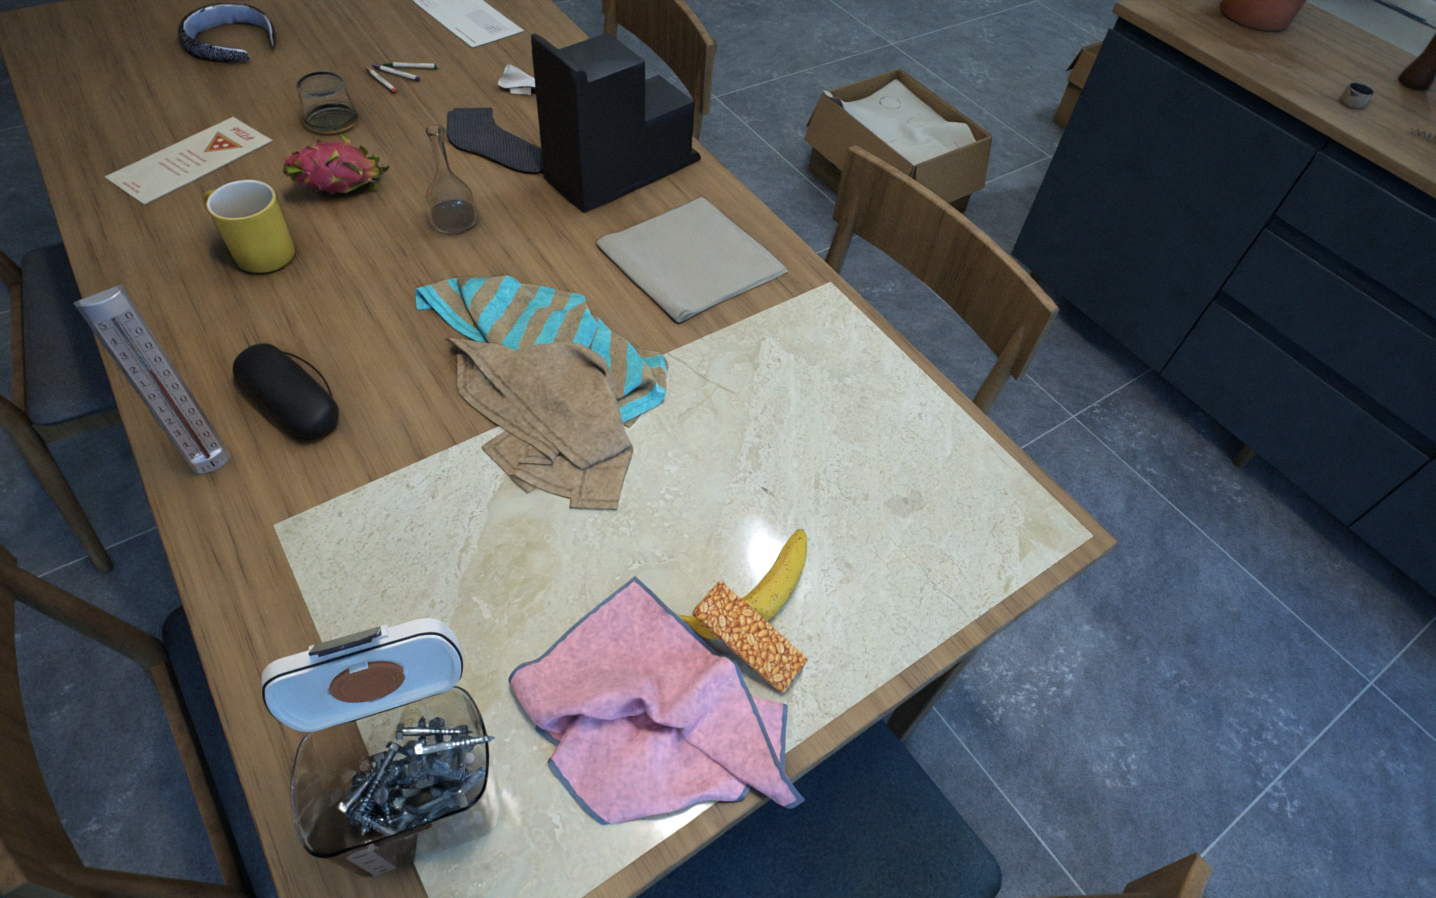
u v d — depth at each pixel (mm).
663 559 934
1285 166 1636
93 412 1378
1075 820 1524
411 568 903
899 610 920
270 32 1474
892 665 880
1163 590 1833
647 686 808
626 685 796
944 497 1017
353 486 960
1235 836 1530
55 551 1680
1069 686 1680
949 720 1618
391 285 1160
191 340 1072
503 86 1465
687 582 920
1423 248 1502
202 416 909
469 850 743
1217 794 1574
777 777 777
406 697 690
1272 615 1817
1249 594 1844
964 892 1026
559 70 1134
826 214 2538
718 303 1191
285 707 644
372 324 1113
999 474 1045
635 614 888
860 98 2575
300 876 721
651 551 939
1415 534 1715
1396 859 1529
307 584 883
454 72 1496
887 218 1380
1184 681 1707
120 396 1010
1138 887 815
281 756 779
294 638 847
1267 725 1664
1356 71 1671
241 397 1024
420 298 1147
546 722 794
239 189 1129
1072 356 2251
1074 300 2187
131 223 1194
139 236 1179
